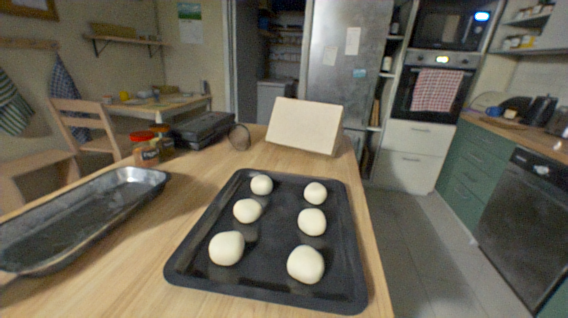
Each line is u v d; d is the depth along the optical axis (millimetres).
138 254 406
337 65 1931
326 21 1823
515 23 2039
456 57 1811
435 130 2061
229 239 402
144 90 2474
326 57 1919
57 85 1785
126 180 617
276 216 529
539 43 1670
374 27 1780
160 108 2079
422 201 2304
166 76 2969
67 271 366
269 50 4730
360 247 459
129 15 2350
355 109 2041
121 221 464
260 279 377
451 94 1857
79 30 1912
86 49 1986
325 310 317
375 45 1825
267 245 446
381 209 2125
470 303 1325
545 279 1154
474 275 1509
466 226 1805
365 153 2311
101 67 2137
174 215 508
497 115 1858
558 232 1124
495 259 1474
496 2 1700
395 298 1321
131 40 2156
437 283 1433
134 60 2483
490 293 1394
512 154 1449
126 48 2368
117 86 2325
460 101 1923
